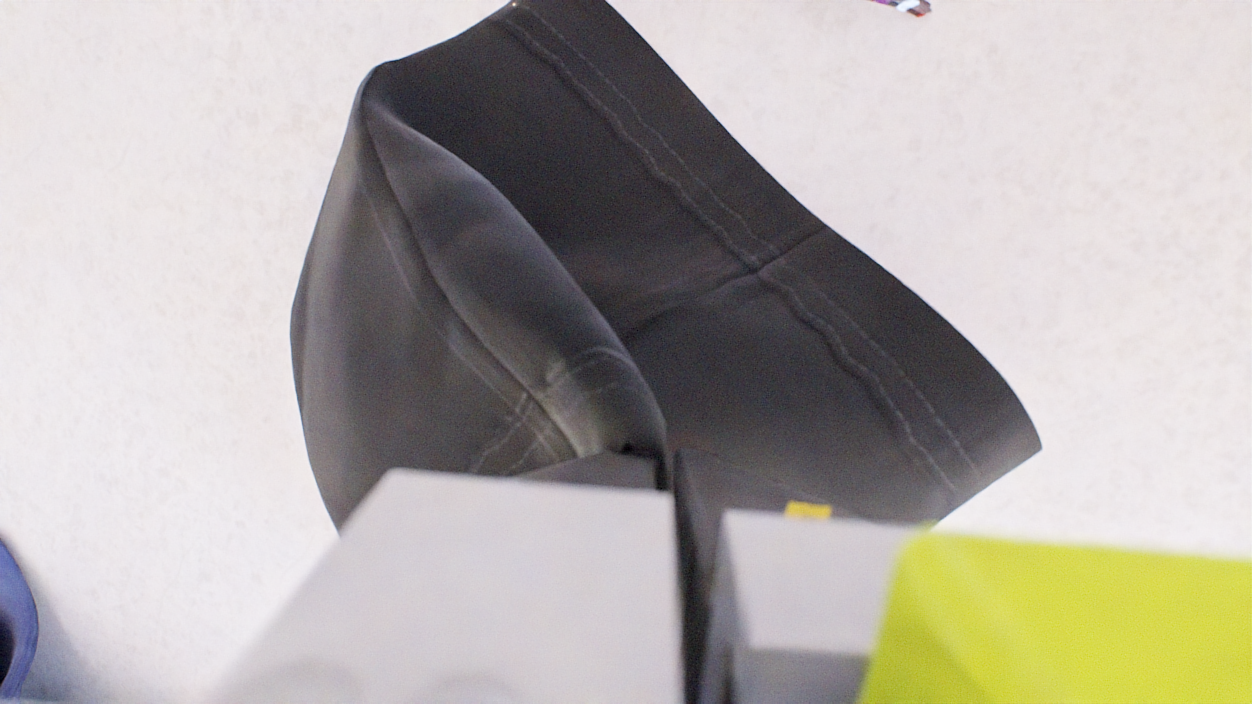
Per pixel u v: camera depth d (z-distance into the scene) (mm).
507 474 134
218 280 207
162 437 220
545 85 172
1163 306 158
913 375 126
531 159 178
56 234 216
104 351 220
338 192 153
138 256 212
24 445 232
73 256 216
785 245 152
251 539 219
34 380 227
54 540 236
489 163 180
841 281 141
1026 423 126
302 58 191
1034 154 158
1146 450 163
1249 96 148
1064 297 162
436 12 181
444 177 140
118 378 220
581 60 170
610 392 108
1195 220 154
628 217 169
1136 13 150
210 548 223
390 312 134
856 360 129
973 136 160
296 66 192
